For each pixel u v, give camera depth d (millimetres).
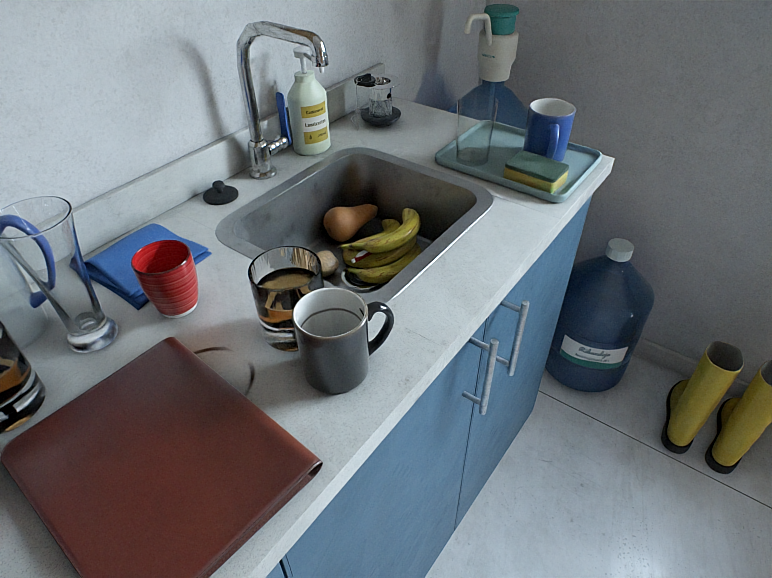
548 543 1377
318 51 752
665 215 1540
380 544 839
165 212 905
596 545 1372
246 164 1009
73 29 700
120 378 620
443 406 824
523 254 809
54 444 558
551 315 1239
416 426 756
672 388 1718
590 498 1466
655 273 1657
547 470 1530
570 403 1701
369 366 649
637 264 1677
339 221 1020
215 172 957
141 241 818
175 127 876
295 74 969
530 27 1480
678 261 1592
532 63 1531
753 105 1272
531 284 973
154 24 783
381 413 598
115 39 747
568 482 1502
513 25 1226
